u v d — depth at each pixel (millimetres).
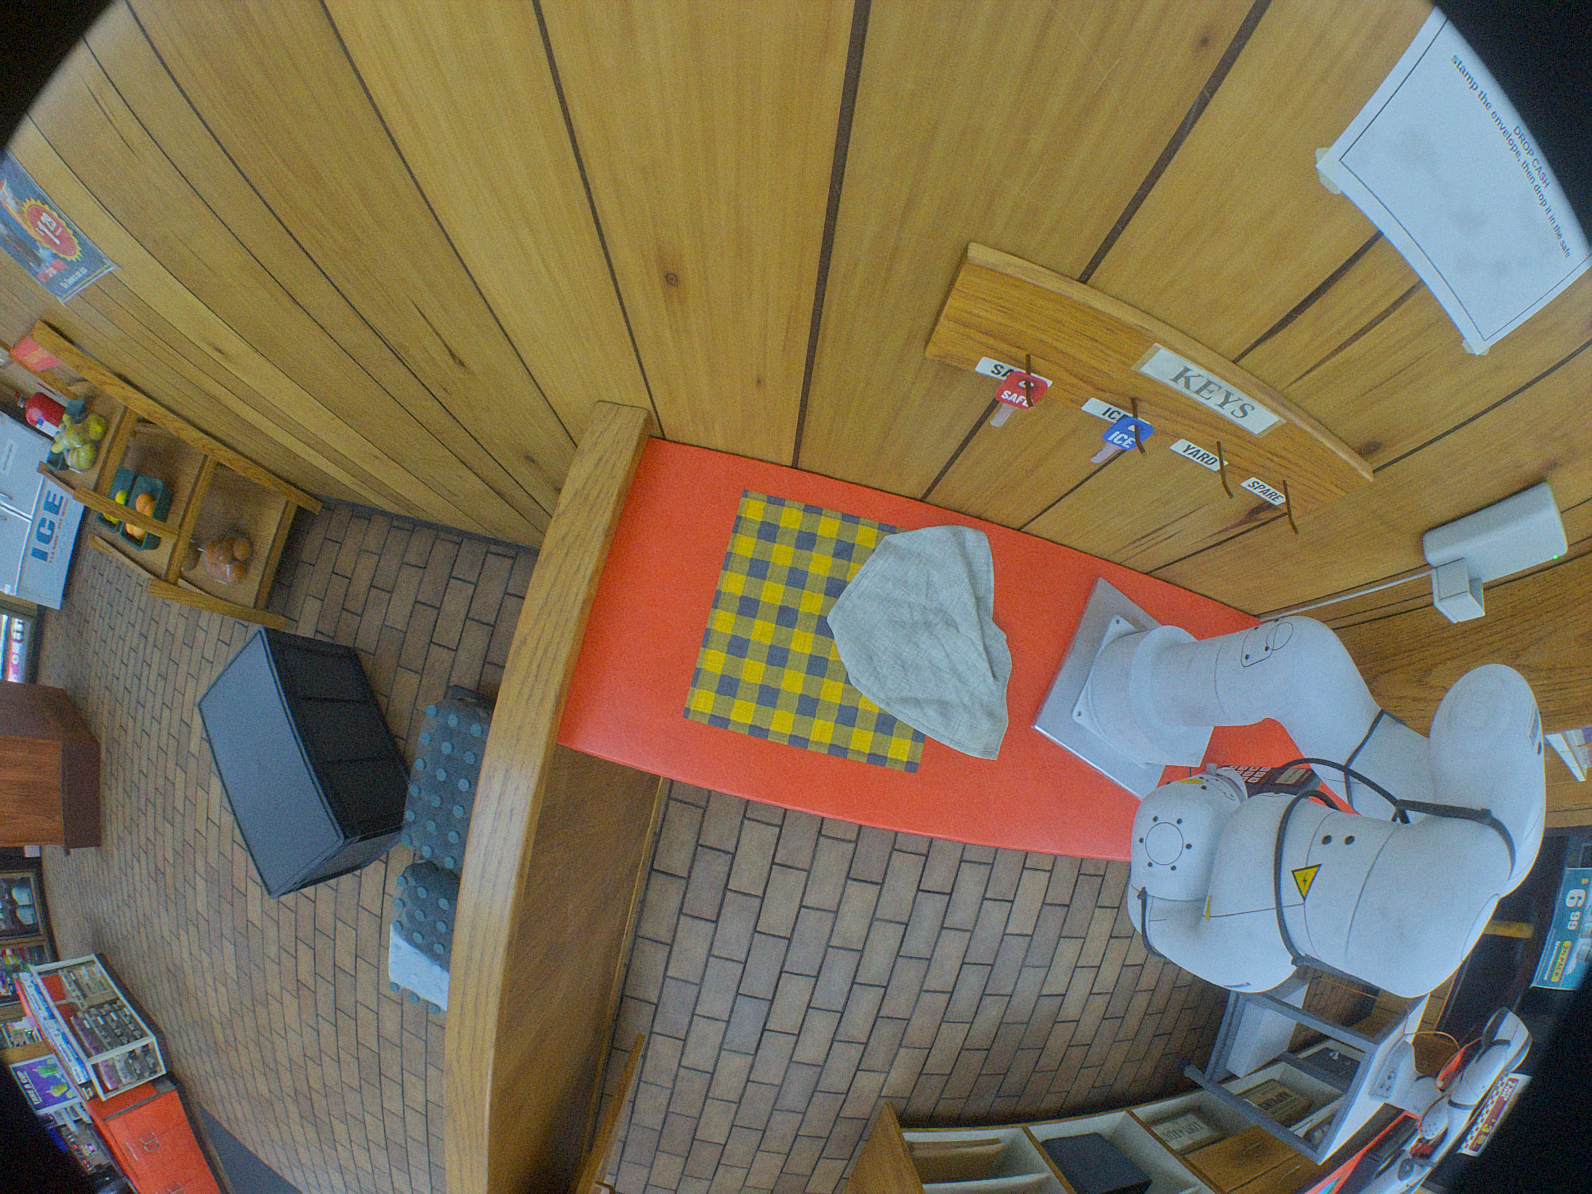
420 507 1225
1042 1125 1043
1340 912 126
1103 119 138
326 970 1174
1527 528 108
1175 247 184
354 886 1251
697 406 492
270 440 891
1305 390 216
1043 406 354
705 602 539
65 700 1186
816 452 528
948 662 527
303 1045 1083
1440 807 96
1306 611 484
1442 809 94
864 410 433
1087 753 505
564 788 568
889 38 136
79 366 396
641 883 1291
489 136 206
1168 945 251
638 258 308
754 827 1346
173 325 385
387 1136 1027
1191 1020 1204
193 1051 936
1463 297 73
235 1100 912
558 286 346
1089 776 513
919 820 503
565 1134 807
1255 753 519
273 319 399
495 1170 398
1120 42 99
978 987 1261
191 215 203
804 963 1275
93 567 1397
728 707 519
